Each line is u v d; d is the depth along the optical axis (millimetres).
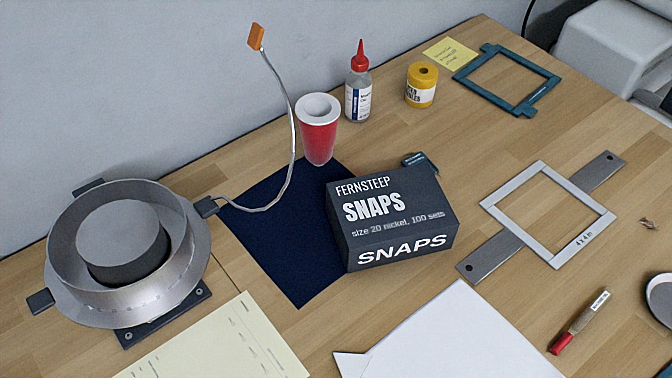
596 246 739
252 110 872
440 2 1013
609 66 1040
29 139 653
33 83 612
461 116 899
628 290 697
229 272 707
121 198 640
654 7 1056
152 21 658
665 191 802
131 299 550
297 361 633
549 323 667
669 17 1044
